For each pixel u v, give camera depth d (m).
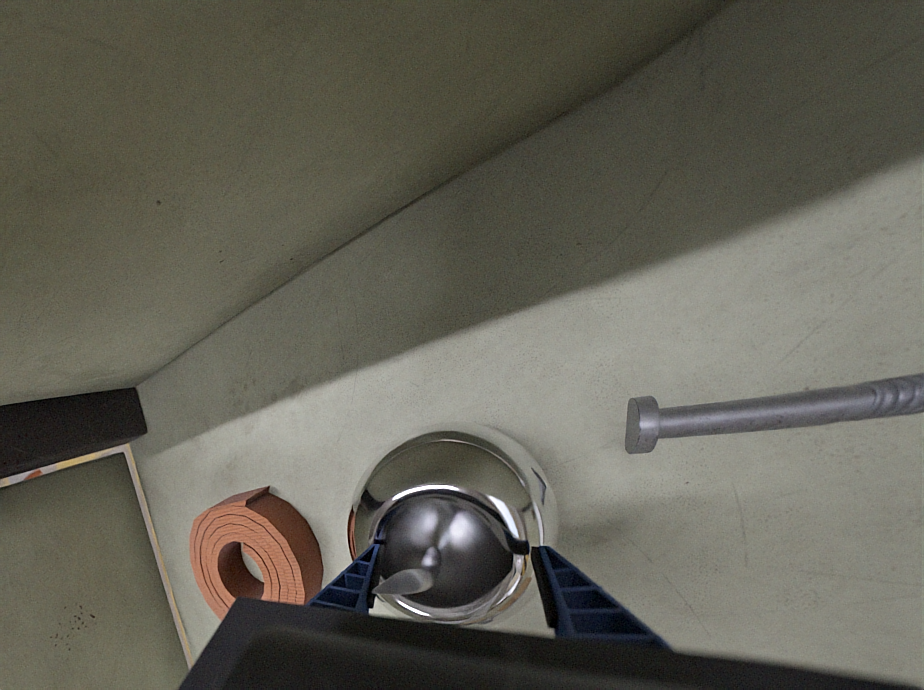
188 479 0.312
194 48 0.057
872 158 0.071
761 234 0.081
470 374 0.150
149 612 0.370
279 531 0.217
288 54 0.063
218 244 0.130
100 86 0.059
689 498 0.108
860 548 0.085
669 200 0.090
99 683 0.321
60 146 0.069
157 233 0.112
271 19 0.055
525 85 0.082
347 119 0.085
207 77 0.064
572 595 0.080
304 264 0.172
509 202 0.119
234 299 0.190
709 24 0.077
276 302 0.204
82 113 0.063
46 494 0.294
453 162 0.114
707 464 0.102
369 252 0.161
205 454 0.287
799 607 0.095
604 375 0.117
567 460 0.133
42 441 0.252
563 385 0.127
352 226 0.146
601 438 0.123
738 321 0.088
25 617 0.275
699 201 0.086
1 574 0.264
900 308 0.074
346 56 0.066
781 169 0.077
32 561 0.282
